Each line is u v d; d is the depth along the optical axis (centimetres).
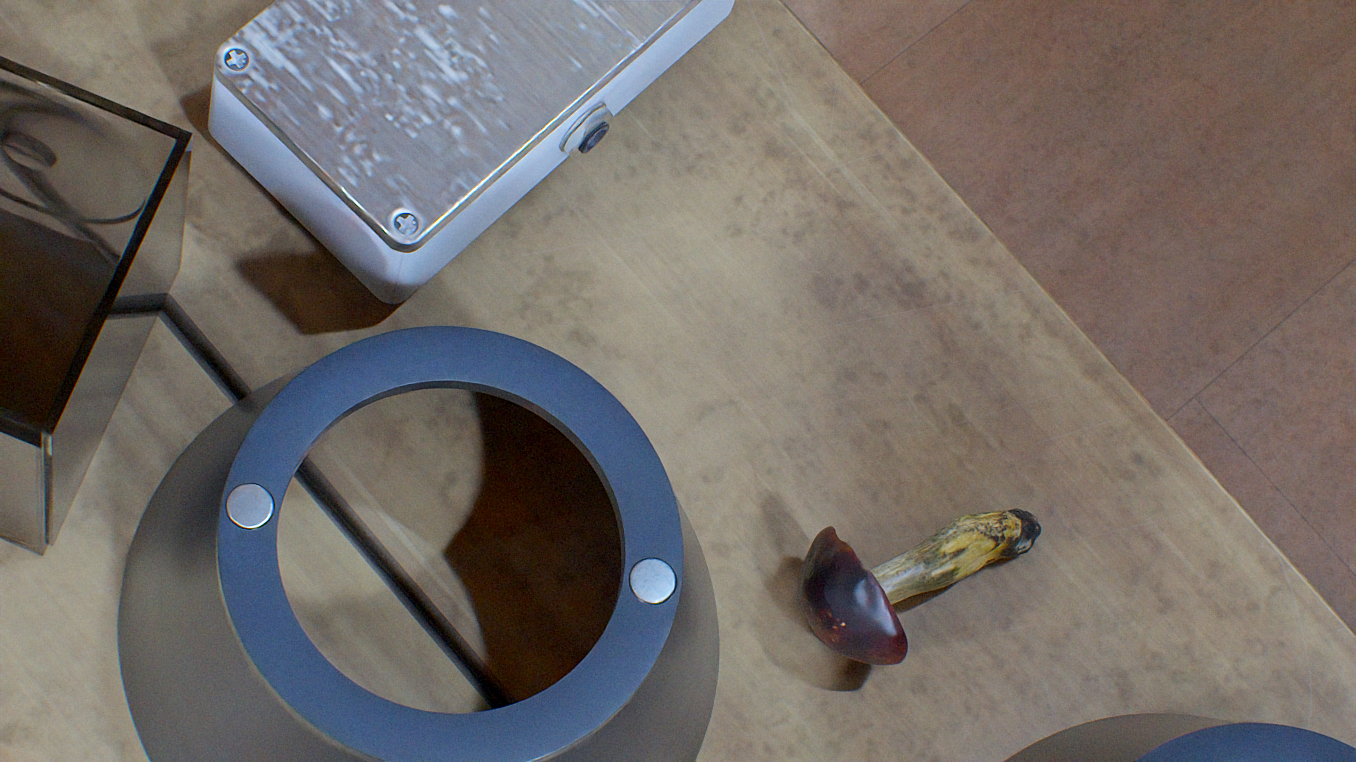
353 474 79.0
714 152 83.6
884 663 77.9
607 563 79.4
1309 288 178.8
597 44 78.6
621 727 72.4
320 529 78.4
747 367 81.7
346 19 77.7
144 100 81.4
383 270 77.7
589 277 81.8
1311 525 173.9
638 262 82.2
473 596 78.5
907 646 77.3
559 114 77.8
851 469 81.3
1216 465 174.1
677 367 81.4
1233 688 81.1
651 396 81.0
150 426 78.5
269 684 70.2
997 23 181.0
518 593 78.7
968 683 79.9
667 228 82.7
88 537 77.3
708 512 80.3
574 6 78.8
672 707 74.8
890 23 179.9
